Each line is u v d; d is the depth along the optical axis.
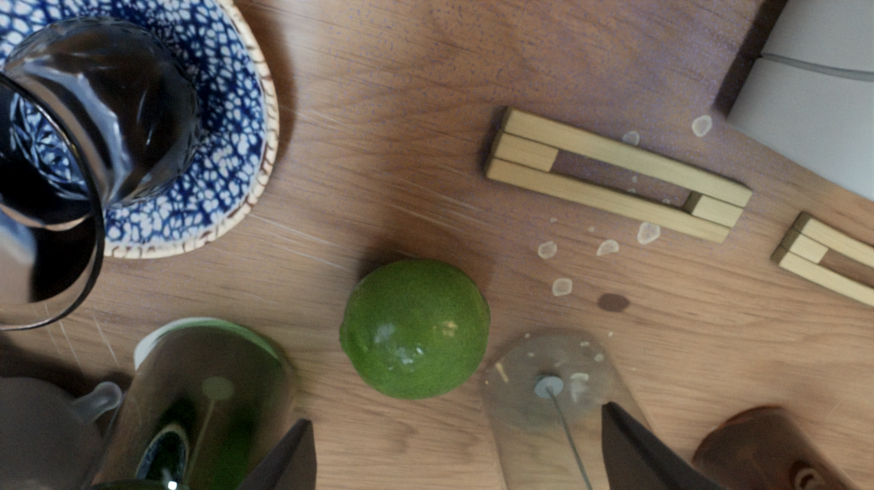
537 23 0.177
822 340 0.272
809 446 0.265
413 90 0.184
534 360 0.248
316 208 0.204
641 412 0.202
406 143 0.194
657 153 0.202
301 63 0.176
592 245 0.225
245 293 0.221
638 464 0.085
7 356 0.227
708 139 0.204
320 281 0.221
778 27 0.164
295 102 0.183
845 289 0.243
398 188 0.203
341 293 0.225
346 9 0.169
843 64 0.135
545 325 0.245
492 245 0.220
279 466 0.088
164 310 0.221
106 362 0.233
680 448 0.304
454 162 0.199
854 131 0.127
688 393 0.279
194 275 0.214
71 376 0.236
